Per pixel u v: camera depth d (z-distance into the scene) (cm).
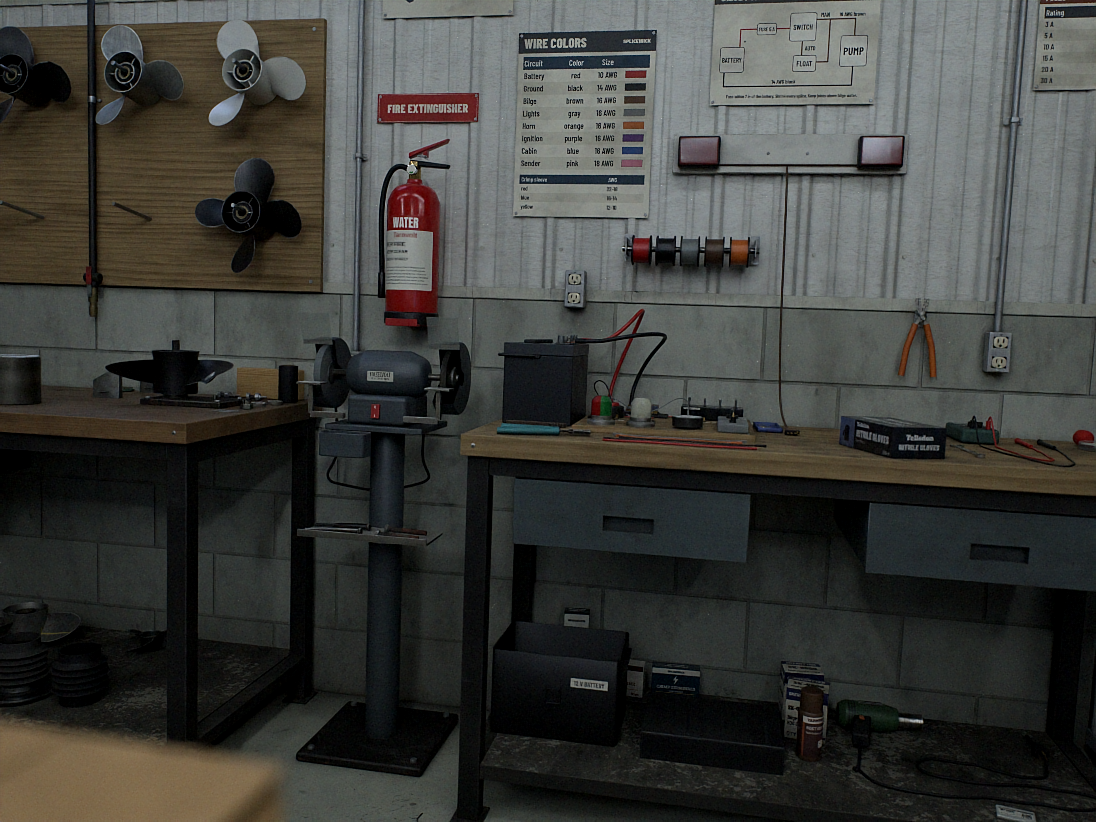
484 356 258.3
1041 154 227.5
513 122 252.0
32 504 290.4
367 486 268.2
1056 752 222.1
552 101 248.5
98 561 287.9
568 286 247.4
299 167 262.1
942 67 230.2
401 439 236.0
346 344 243.3
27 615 261.7
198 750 212.8
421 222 242.4
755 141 237.7
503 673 219.6
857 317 238.3
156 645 266.5
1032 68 226.1
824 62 234.5
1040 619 235.7
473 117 253.0
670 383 249.0
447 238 258.0
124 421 201.4
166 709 227.7
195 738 211.2
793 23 235.2
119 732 214.3
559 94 248.0
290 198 263.4
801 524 245.2
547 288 253.2
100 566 287.6
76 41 272.3
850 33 232.7
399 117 257.0
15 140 278.8
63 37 273.0
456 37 253.1
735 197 242.3
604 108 246.0
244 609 279.1
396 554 238.0
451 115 254.2
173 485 202.6
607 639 236.9
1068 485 175.0
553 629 239.5
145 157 271.0
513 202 253.8
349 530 226.3
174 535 203.6
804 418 242.9
